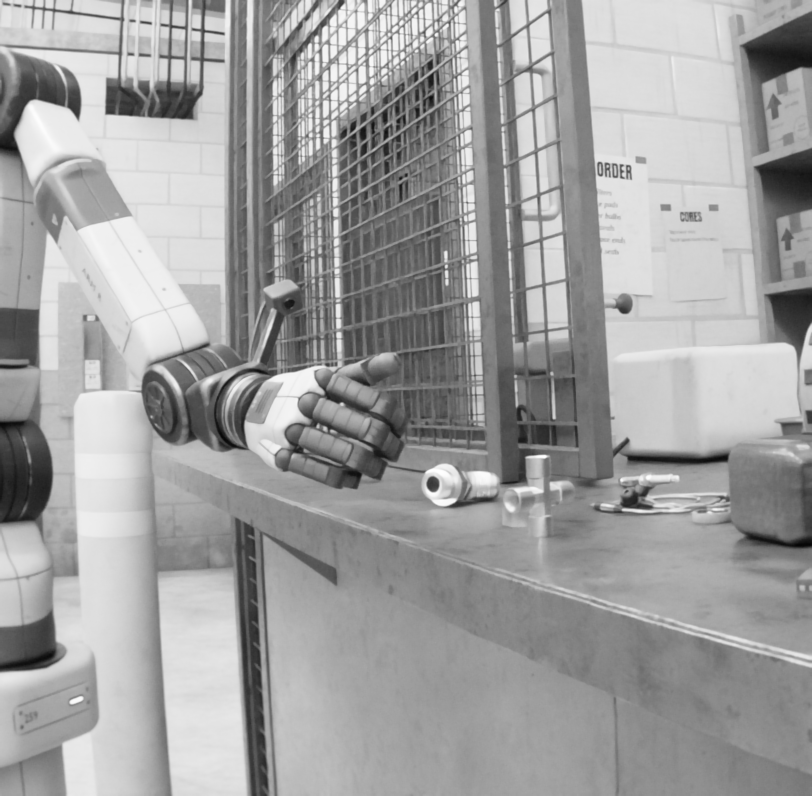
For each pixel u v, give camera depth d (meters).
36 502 0.941
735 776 0.663
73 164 0.894
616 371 1.285
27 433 0.952
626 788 0.787
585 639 0.460
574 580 0.506
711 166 3.011
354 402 0.669
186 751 2.644
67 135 0.920
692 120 3.012
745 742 0.350
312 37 1.807
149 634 1.927
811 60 3.258
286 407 0.673
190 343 0.831
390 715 1.302
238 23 2.376
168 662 3.635
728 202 3.015
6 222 0.924
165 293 0.846
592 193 1.009
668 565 0.529
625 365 1.270
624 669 0.428
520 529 0.706
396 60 3.574
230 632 4.153
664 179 2.927
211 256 6.135
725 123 3.067
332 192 1.786
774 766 0.627
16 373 0.933
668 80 2.998
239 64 2.360
